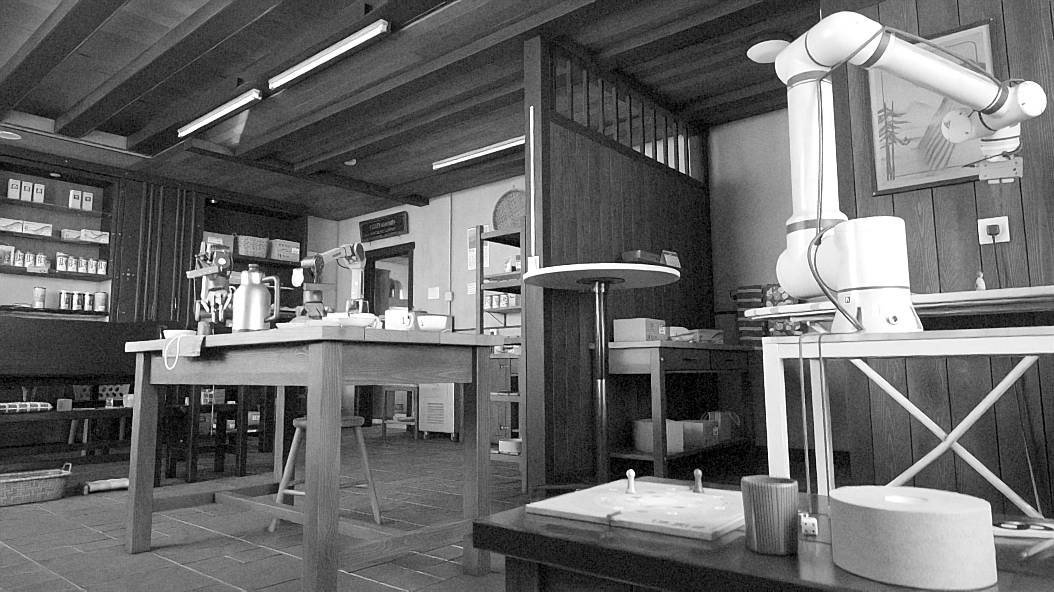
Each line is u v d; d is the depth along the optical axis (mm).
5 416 3377
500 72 4351
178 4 4114
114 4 3567
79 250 6298
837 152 2606
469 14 3643
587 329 3844
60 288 6173
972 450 2244
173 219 6651
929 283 2367
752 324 4878
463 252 7050
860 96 2571
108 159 6044
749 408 4455
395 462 4802
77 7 3593
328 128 5124
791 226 1839
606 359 3222
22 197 5780
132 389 6237
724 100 4693
